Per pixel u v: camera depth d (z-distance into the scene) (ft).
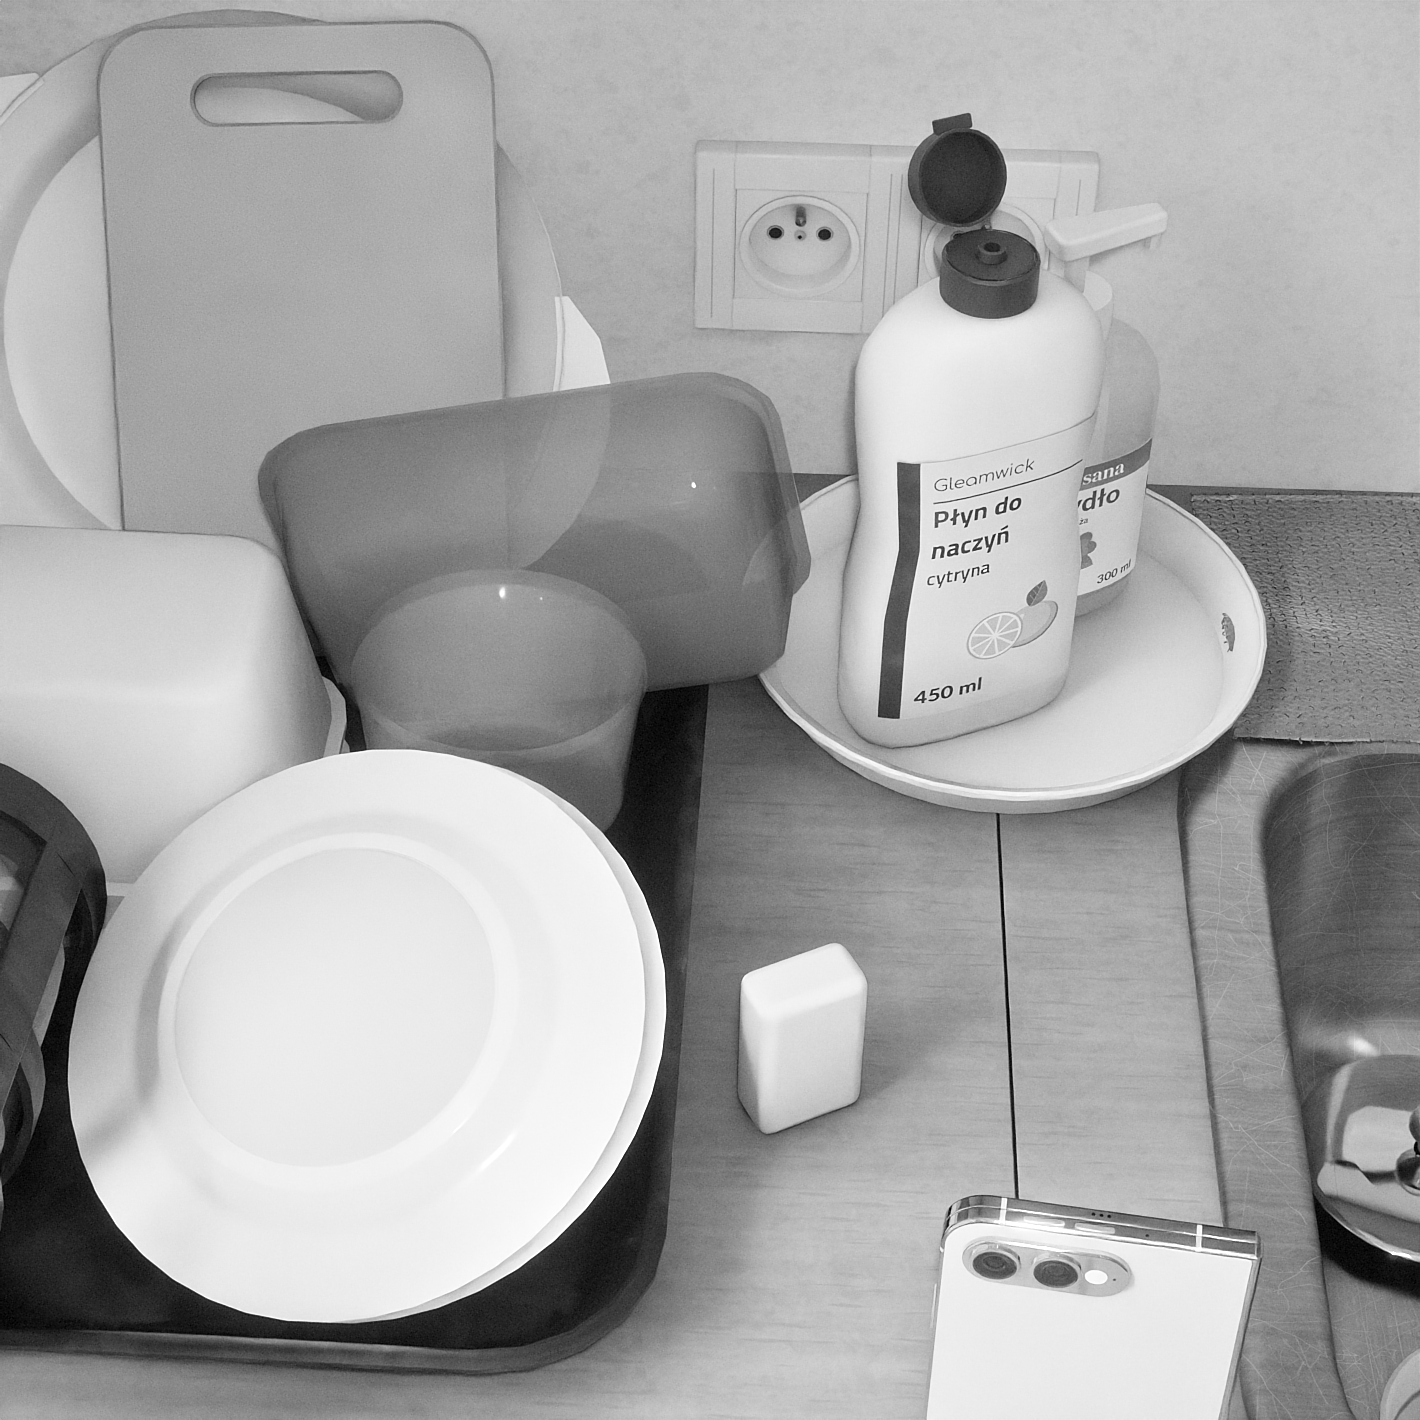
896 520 3.445
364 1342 3.026
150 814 3.299
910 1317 3.082
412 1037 3.040
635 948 3.097
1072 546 3.570
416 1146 2.998
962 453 3.380
